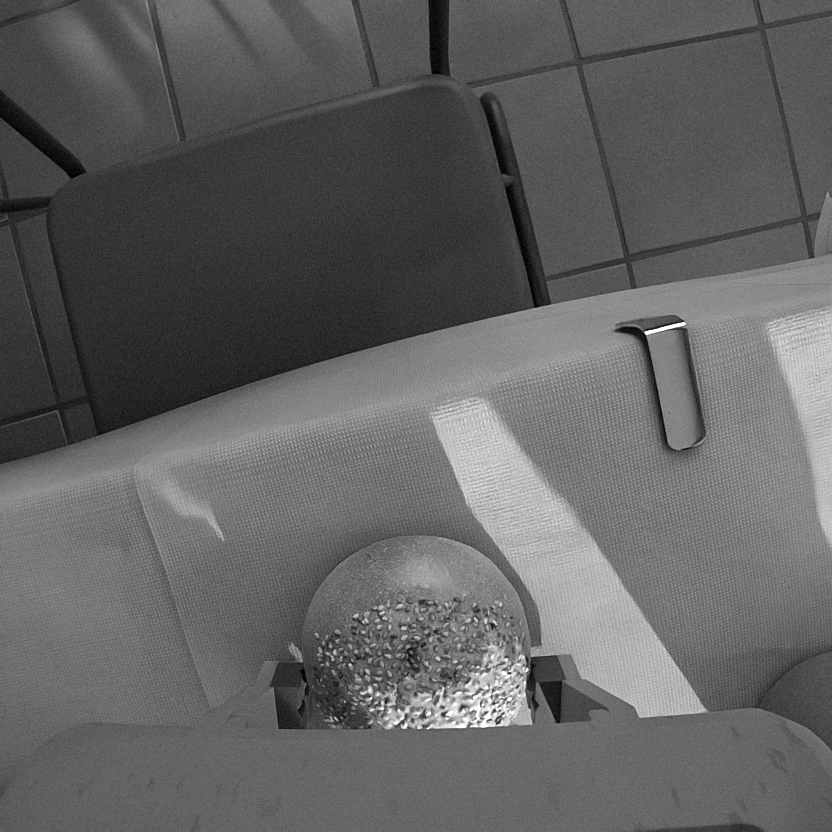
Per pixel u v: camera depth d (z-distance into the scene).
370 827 0.127
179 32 0.900
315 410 0.224
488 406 0.205
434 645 0.178
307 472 0.208
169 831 0.126
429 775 0.142
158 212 0.483
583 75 0.905
